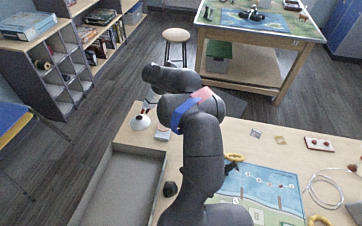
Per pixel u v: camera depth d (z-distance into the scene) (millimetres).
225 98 1853
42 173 1688
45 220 1445
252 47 2981
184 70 621
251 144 1105
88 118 2139
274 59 2771
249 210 858
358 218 837
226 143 1101
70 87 2258
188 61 3034
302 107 2444
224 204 519
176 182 930
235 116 1698
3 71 1669
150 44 3338
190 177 477
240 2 2346
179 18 4178
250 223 481
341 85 2809
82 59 2180
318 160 1055
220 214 484
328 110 2431
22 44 1506
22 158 1775
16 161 1752
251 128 1186
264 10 2198
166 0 4145
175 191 884
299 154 1076
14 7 1722
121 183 911
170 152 1041
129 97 2404
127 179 925
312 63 3187
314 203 896
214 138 479
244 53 2843
